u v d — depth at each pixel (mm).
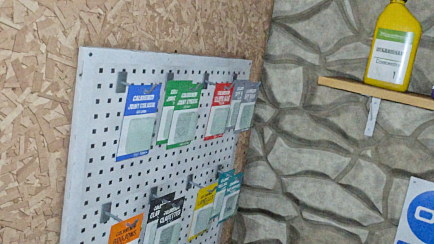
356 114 1239
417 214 1181
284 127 1345
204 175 1158
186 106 905
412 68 1072
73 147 742
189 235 1059
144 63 843
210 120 1010
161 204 958
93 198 809
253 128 1395
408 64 1051
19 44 627
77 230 793
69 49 705
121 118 823
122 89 802
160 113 925
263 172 1393
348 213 1276
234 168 1356
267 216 1400
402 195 1200
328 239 1312
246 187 1427
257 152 1396
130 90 741
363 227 1259
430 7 1126
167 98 885
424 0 1131
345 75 1243
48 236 762
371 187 1238
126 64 800
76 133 736
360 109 1232
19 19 618
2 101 625
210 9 1030
